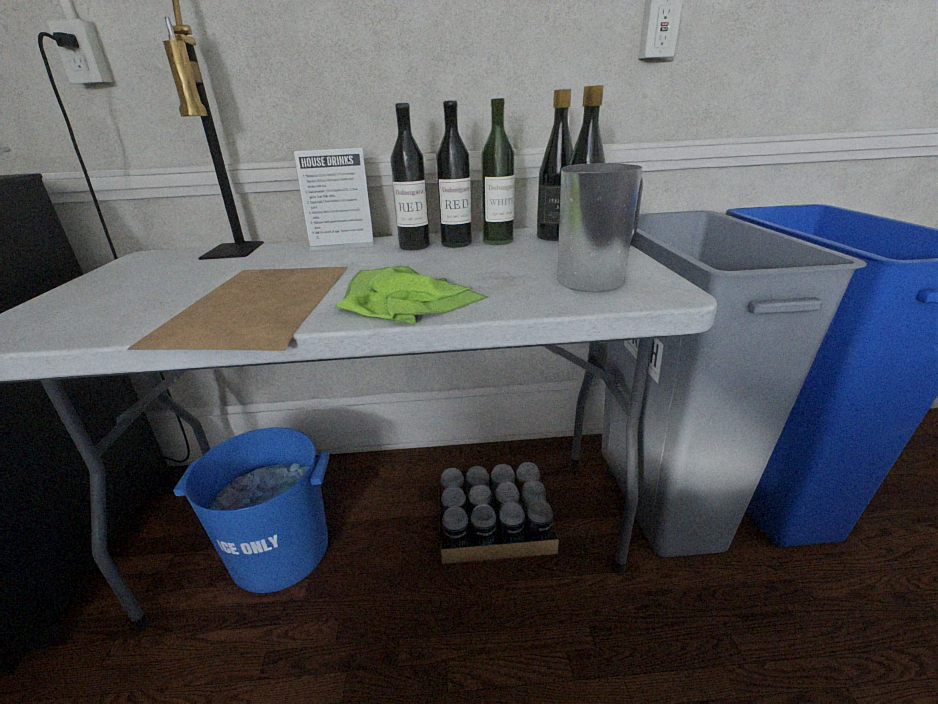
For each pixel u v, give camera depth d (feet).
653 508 3.714
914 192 4.225
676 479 3.336
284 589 3.670
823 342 3.094
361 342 2.221
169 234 3.967
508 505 3.815
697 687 2.930
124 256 3.684
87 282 3.093
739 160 3.953
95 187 3.698
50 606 3.228
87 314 2.552
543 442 5.150
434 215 4.039
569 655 3.134
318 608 3.515
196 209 3.887
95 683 3.107
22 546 3.049
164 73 3.428
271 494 3.752
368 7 3.324
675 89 3.701
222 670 3.146
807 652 3.086
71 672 3.177
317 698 2.968
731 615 3.330
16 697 3.051
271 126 3.636
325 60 3.456
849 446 3.262
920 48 3.679
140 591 3.710
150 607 3.583
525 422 5.110
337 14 3.331
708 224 3.934
